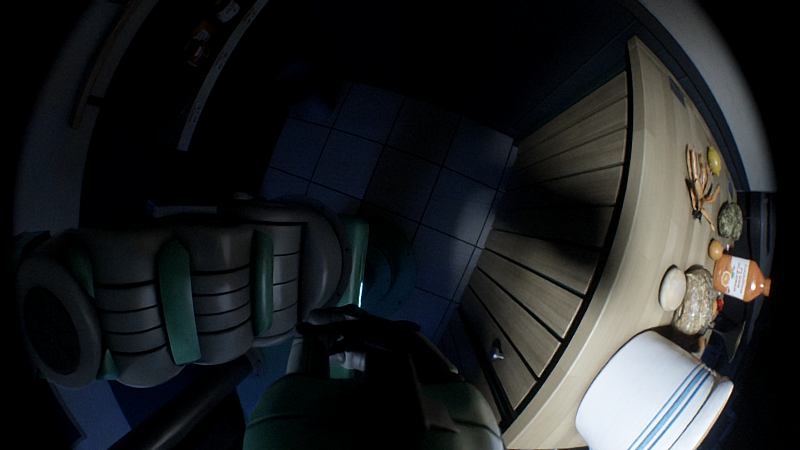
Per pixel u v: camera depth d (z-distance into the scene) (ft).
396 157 3.798
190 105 1.453
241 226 0.563
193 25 1.055
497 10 1.258
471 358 2.241
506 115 3.003
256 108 3.016
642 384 0.542
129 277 0.276
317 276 0.877
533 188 2.354
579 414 0.838
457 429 0.181
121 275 0.258
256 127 3.240
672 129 0.669
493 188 3.718
